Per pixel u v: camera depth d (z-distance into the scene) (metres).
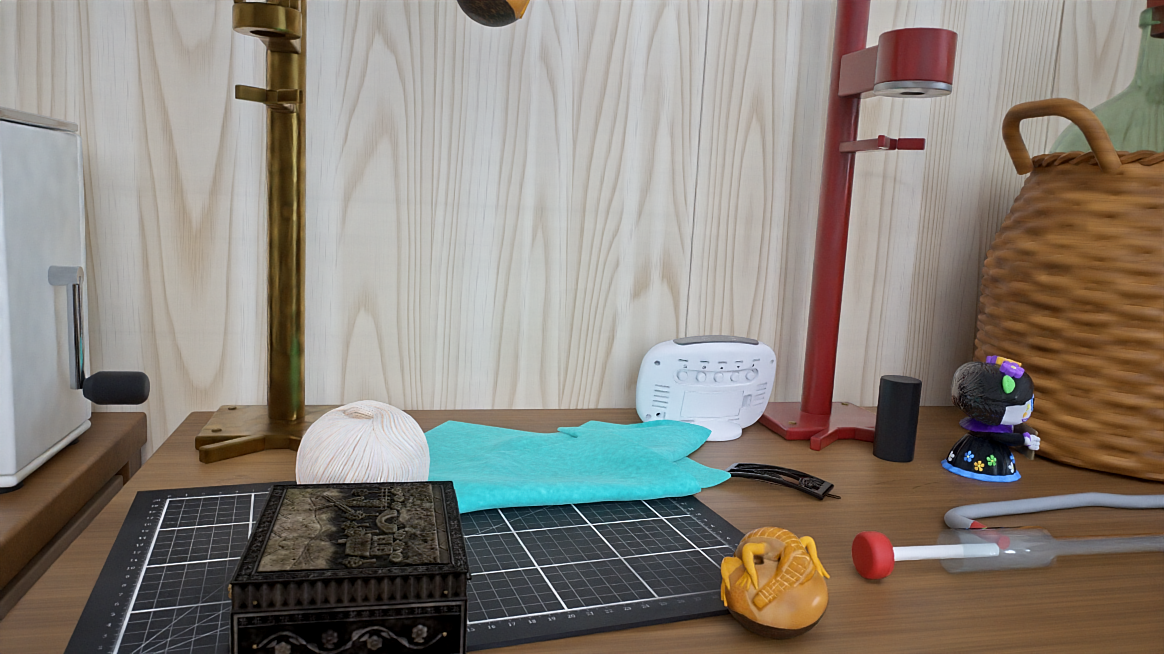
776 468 0.636
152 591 0.407
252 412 0.704
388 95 0.747
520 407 0.818
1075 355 0.691
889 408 0.696
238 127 0.722
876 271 0.886
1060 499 0.600
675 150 0.815
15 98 0.681
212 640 0.366
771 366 0.763
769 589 0.385
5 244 0.503
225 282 0.739
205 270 0.734
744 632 0.404
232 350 0.749
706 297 0.846
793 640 0.399
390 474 0.479
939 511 0.586
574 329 0.819
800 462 0.684
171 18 0.698
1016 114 0.731
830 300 0.785
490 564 0.456
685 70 0.806
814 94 0.840
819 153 0.851
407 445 0.490
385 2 0.735
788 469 0.631
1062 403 0.700
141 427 0.719
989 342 0.782
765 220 0.848
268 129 0.657
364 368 0.778
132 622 0.377
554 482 0.552
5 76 0.677
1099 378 0.680
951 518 0.542
